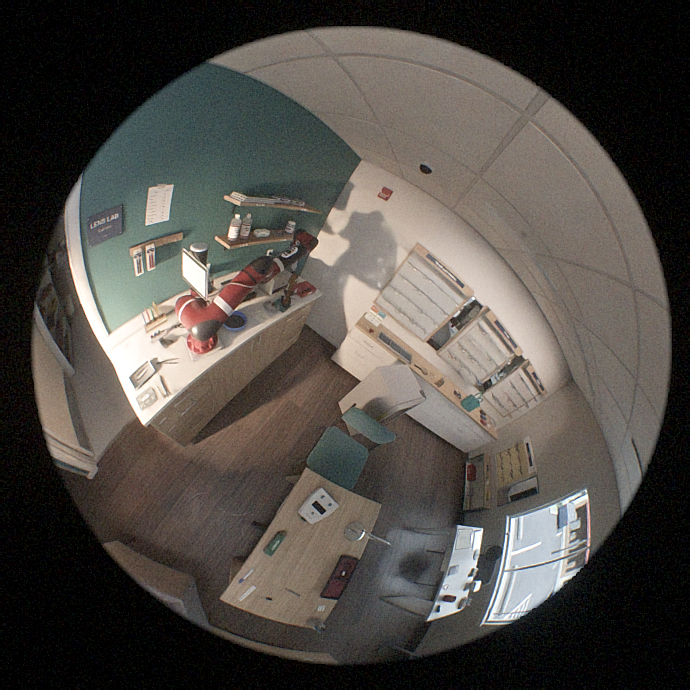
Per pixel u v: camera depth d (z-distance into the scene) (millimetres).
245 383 1600
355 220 1795
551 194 201
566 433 1114
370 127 552
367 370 2373
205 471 983
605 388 408
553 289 653
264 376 1932
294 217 1416
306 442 1693
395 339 2302
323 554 553
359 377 2492
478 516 1508
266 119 384
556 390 1654
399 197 1490
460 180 673
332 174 1274
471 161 417
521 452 1696
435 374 2275
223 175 548
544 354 1583
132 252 356
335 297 2425
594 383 624
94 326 262
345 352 2352
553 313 1054
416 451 2264
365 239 1883
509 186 379
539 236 492
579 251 259
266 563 390
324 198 1523
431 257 1622
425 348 2314
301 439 1688
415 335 2239
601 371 444
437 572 899
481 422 2129
